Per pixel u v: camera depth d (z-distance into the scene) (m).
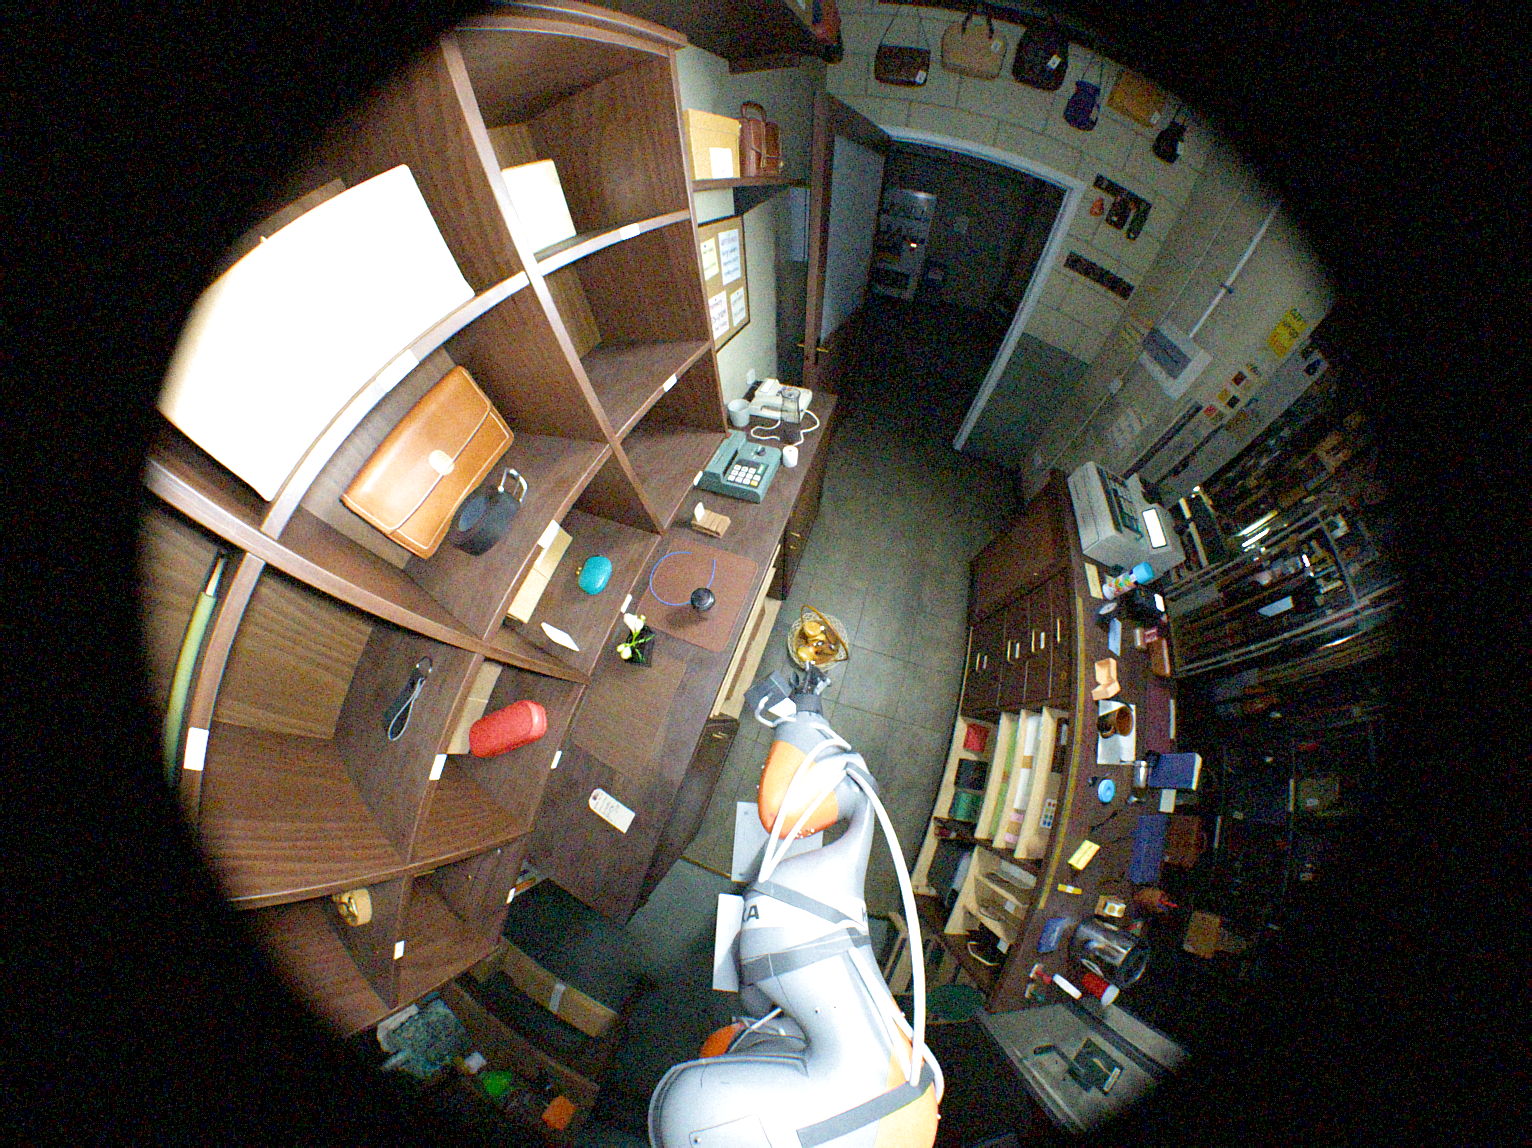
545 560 0.497
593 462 0.338
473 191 0.083
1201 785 0.727
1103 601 0.813
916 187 2.661
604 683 0.780
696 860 1.243
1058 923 0.394
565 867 0.560
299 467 0.065
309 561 0.082
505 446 0.358
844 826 1.310
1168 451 0.767
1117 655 0.727
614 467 0.396
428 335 0.114
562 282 0.355
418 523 0.258
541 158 0.174
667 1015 0.781
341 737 0.181
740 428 1.184
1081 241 0.724
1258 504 1.110
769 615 1.696
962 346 3.318
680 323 0.441
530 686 0.435
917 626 1.745
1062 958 0.340
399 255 0.071
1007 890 0.635
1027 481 2.018
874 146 0.648
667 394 0.601
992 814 0.915
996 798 0.941
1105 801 0.529
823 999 0.132
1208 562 1.095
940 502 2.124
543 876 0.698
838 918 0.197
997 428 2.032
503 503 0.281
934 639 1.708
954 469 2.269
